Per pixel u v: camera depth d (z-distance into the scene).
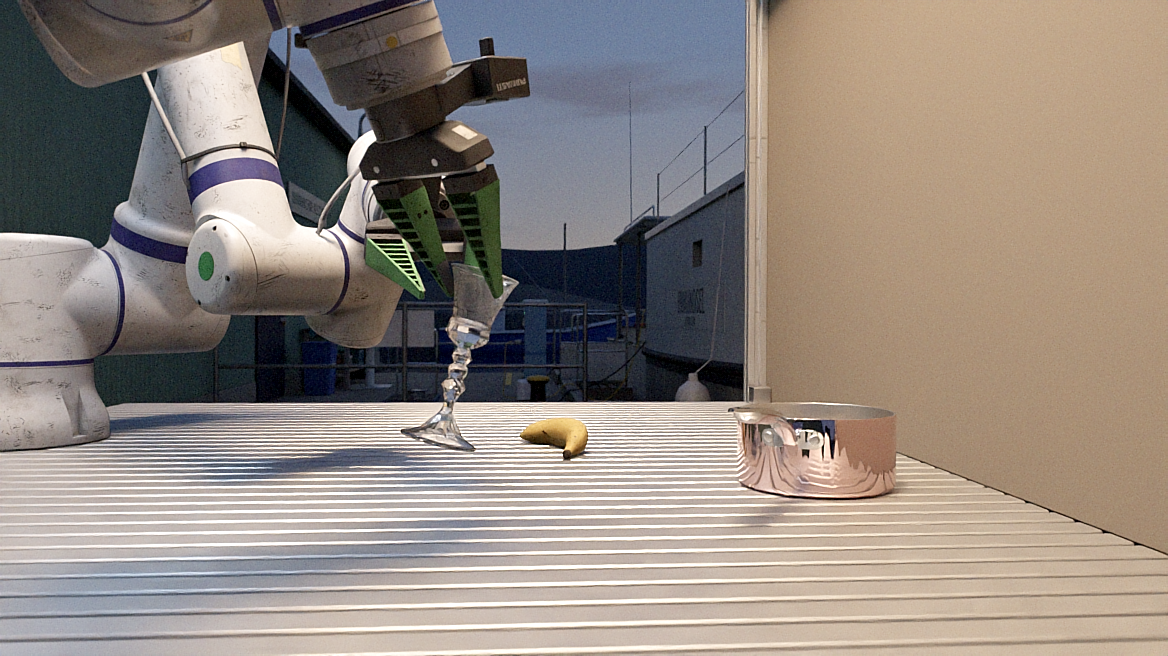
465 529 0.704
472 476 0.931
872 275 1.196
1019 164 0.833
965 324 0.936
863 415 0.943
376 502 0.808
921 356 1.043
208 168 0.885
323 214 0.929
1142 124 0.664
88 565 0.595
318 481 0.899
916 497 0.834
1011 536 0.686
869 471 0.824
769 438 0.835
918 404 1.050
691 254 7.263
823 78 1.404
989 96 0.889
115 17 0.498
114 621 0.487
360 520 0.734
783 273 1.626
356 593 0.538
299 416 1.474
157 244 1.212
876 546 0.655
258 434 1.250
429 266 0.717
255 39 1.184
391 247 0.799
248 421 1.401
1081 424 0.737
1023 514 0.764
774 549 0.648
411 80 0.597
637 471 0.966
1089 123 0.728
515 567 0.597
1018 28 0.836
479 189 0.625
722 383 5.787
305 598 0.528
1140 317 0.665
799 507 0.787
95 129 5.543
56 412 1.120
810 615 0.502
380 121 0.625
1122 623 0.492
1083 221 0.735
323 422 1.393
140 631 0.472
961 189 0.947
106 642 0.456
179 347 1.310
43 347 1.119
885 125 1.154
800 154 1.525
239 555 0.622
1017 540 0.674
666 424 1.394
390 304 1.013
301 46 0.612
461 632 0.473
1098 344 0.715
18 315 1.103
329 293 0.932
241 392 8.488
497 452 1.096
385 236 0.810
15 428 1.086
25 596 0.535
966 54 0.937
